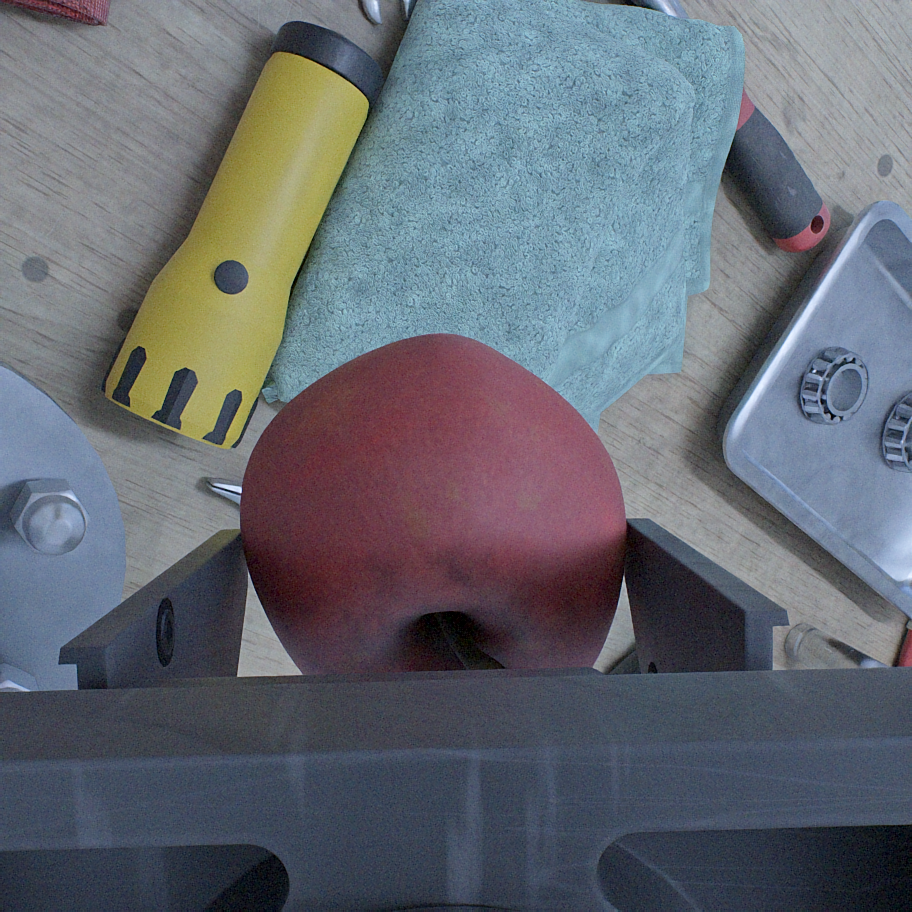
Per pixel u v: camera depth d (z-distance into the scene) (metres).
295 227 0.377
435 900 0.081
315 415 0.166
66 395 0.396
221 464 0.432
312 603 0.159
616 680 0.096
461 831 0.080
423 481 0.153
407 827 0.080
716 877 0.095
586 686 0.094
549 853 0.080
